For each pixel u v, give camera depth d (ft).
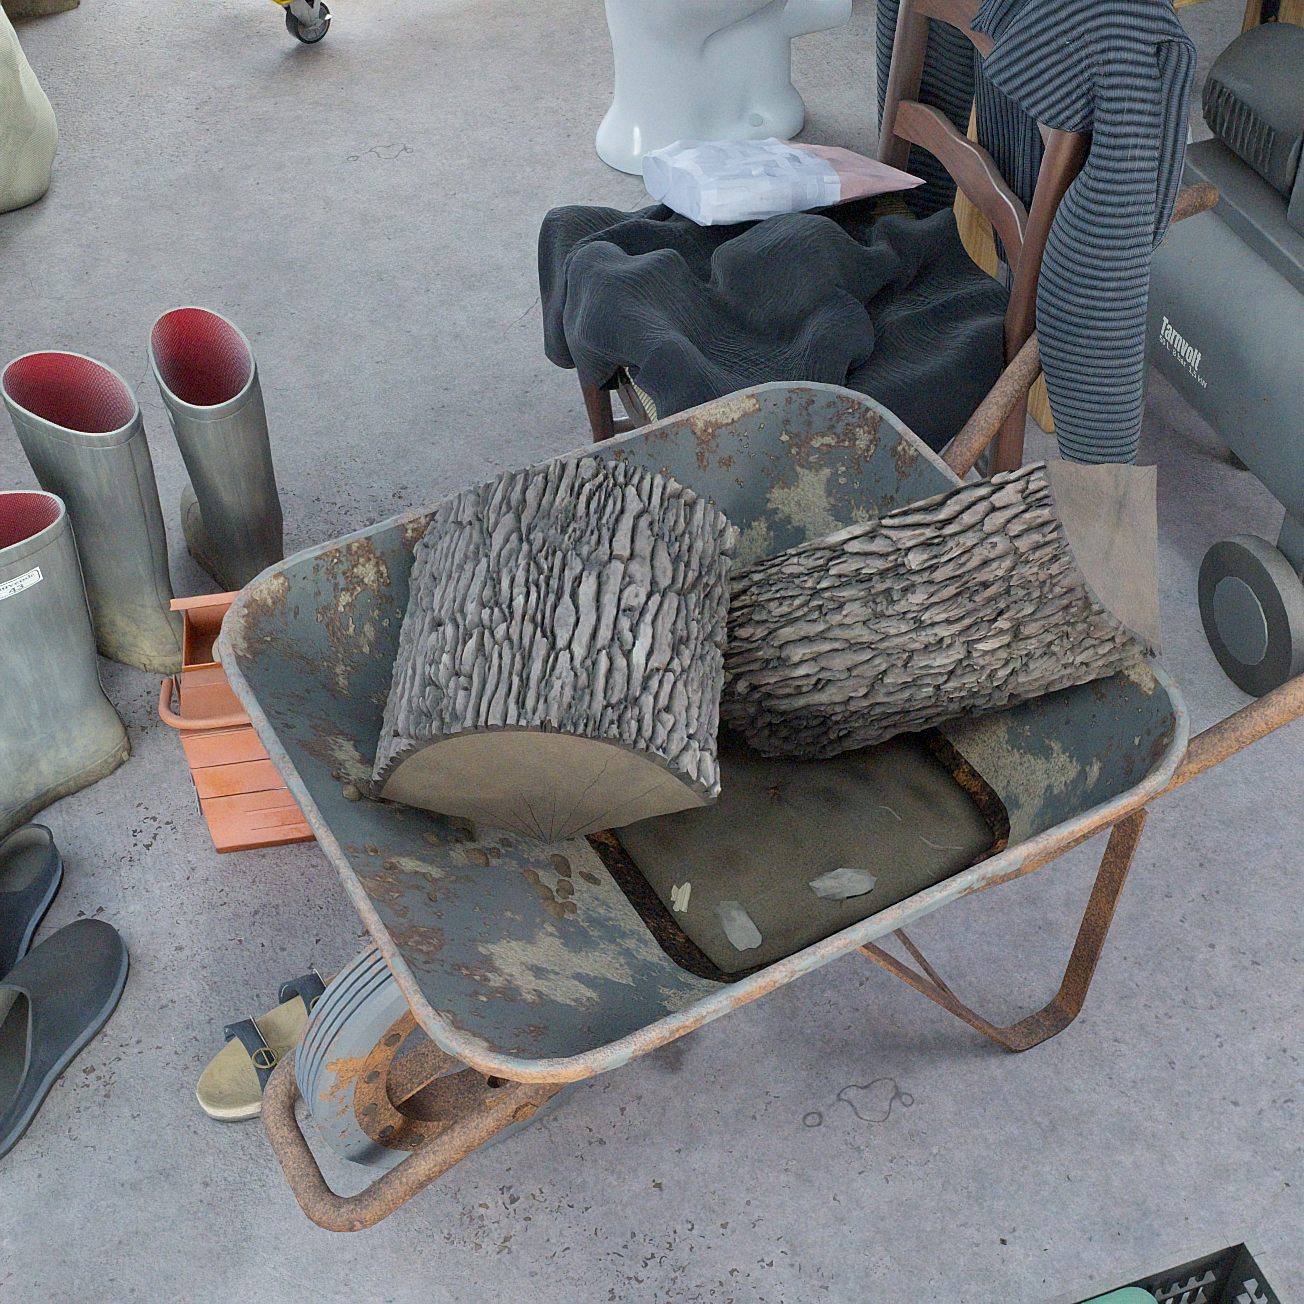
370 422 8.861
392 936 4.615
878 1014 6.456
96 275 9.809
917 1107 6.196
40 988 6.246
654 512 5.299
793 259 6.484
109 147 10.734
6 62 9.729
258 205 10.244
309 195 10.300
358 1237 5.924
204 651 7.091
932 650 5.196
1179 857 6.897
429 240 9.946
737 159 6.899
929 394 6.462
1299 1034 6.348
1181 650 7.647
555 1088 5.568
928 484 5.842
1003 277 9.552
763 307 6.593
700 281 6.710
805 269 6.467
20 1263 5.892
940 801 5.779
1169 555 8.051
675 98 10.161
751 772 5.881
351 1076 5.465
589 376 6.774
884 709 5.446
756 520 6.198
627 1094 6.263
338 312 9.504
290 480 8.575
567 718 4.760
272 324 9.448
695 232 7.017
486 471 8.580
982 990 6.513
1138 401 6.395
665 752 4.800
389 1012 5.362
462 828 5.247
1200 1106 6.166
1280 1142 6.064
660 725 4.803
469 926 4.877
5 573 6.403
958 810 5.749
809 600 5.353
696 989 5.168
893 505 5.991
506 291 9.592
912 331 6.640
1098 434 6.404
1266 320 6.771
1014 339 6.518
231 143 10.724
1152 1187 5.966
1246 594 7.182
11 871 6.908
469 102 10.973
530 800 5.002
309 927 6.788
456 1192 6.026
